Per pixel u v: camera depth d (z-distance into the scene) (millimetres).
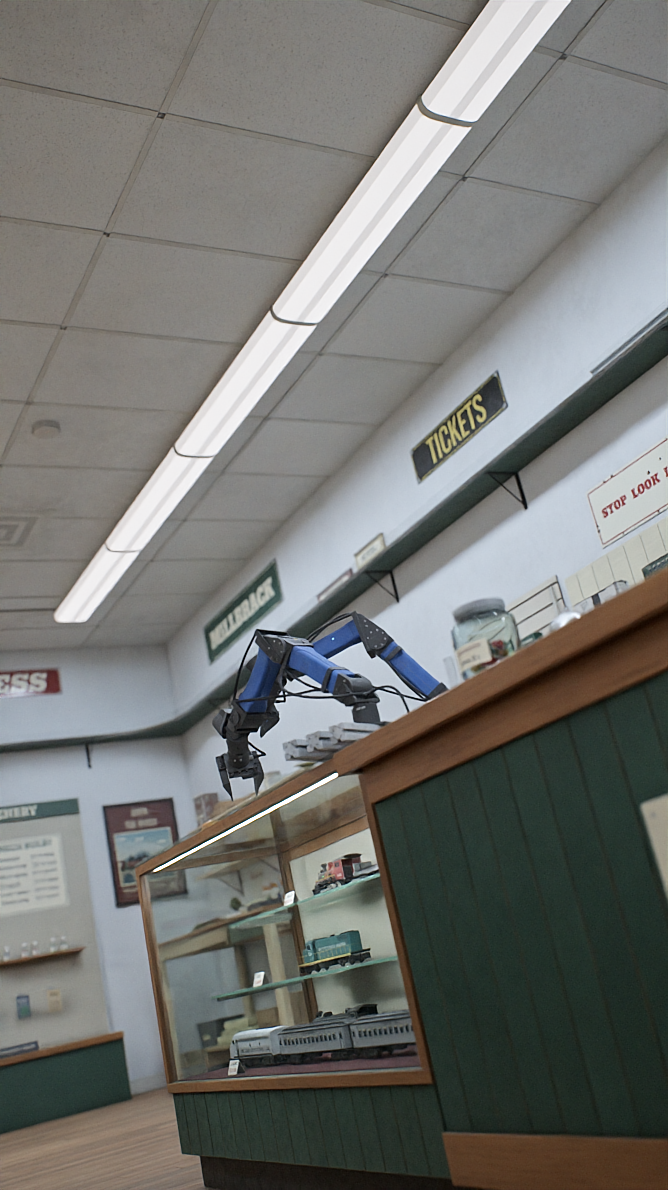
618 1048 1659
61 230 4012
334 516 6487
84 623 8002
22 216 3901
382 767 2187
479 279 4889
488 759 1914
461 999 1996
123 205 3958
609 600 1576
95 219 3996
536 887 1811
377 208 4153
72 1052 7052
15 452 5459
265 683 2862
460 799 1986
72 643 8363
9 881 7554
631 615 1539
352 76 3612
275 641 2781
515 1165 1853
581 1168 1714
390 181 4025
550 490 4856
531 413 4955
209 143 3760
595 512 4611
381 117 3817
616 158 4298
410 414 5784
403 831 2149
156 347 4853
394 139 3888
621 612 1556
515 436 5054
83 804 8029
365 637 3054
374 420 5955
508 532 5111
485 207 4413
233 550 7285
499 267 4834
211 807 7794
